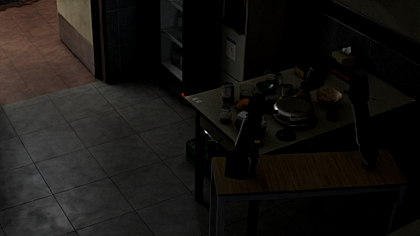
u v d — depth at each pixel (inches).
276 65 186.26
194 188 162.49
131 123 188.70
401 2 142.18
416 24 139.96
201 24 185.37
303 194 114.83
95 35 205.62
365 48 156.68
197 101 142.07
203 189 162.24
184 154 175.57
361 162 121.92
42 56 226.70
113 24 201.04
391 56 149.37
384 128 158.05
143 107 196.97
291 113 132.10
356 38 158.62
